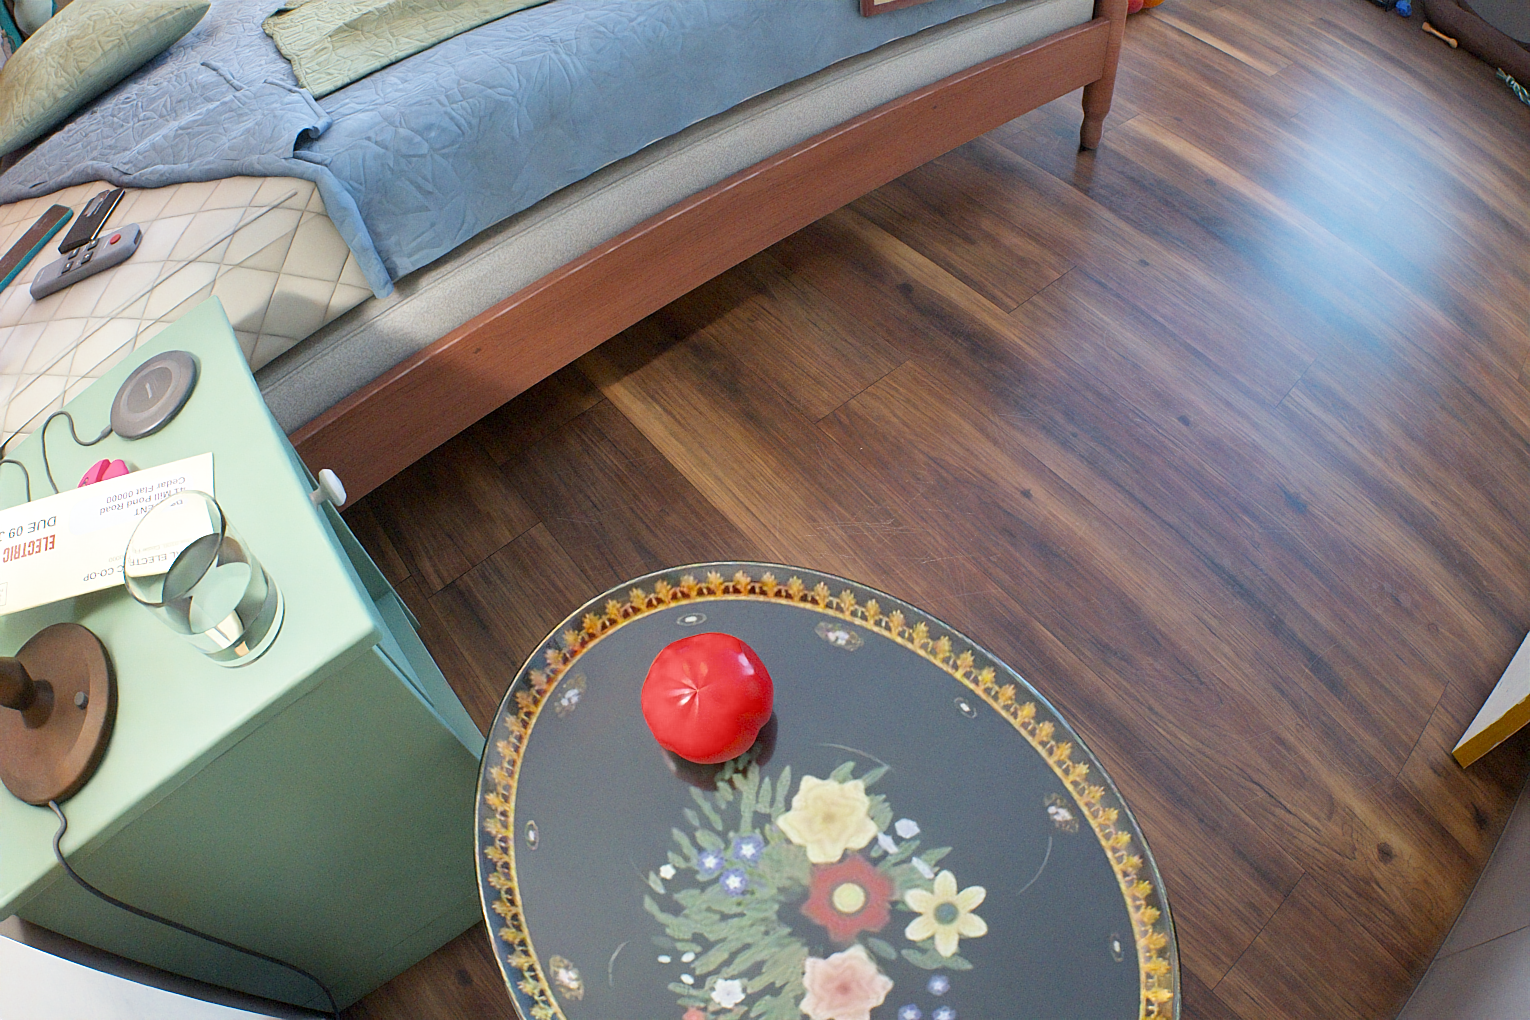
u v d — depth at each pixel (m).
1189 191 1.678
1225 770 0.997
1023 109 1.503
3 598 0.470
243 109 0.863
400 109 0.860
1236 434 1.303
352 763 0.600
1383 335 1.423
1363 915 0.850
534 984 0.539
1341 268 1.535
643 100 1.017
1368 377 1.362
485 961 0.918
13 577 0.483
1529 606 1.064
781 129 1.206
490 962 0.917
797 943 0.558
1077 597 1.161
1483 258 1.571
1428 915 0.826
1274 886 0.898
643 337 1.484
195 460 0.590
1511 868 0.760
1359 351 1.400
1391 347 1.404
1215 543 1.192
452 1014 0.876
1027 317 1.468
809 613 0.708
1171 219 1.621
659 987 0.543
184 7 1.064
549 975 0.548
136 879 0.495
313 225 0.838
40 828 0.420
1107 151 1.762
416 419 1.071
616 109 0.995
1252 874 0.912
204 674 0.492
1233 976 0.839
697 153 1.140
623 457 1.339
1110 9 1.478
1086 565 1.188
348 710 0.562
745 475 1.308
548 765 0.644
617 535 1.260
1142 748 1.029
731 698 0.593
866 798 0.618
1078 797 0.603
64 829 0.417
